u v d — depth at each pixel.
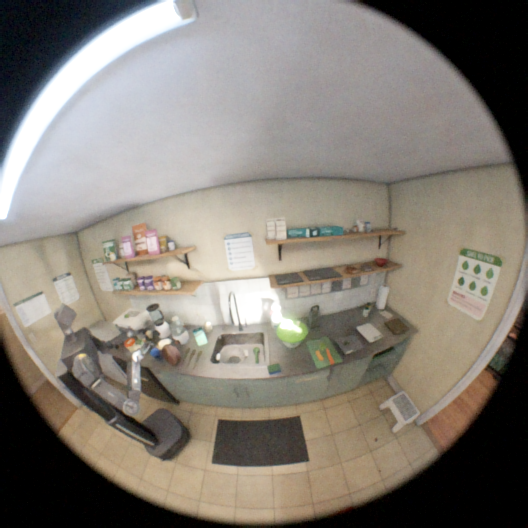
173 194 1.084
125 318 1.093
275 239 1.066
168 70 0.118
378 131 0.341
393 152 0.468
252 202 1.147
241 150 0.567
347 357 0.825
